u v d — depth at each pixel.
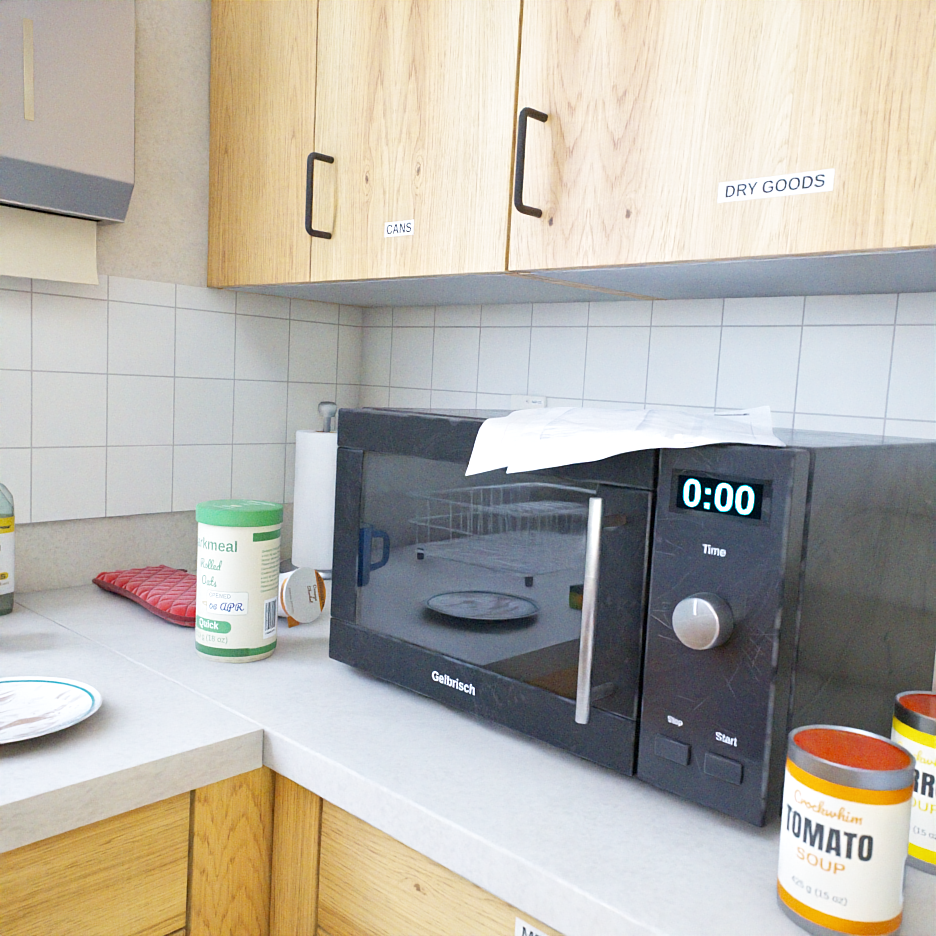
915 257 0.794
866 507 0.770
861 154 0.771
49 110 1.183
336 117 1.234
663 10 0.893
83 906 0.792
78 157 1.214
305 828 0.888
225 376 1.513
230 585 1.037
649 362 1.291
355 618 1.005
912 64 0.743
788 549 0.669
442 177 1.103
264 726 0.871
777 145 0.820
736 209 0.848
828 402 1.122
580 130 0.963
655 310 1.281
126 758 0.786
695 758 0.723
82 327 1.335
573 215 0.973
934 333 1.039
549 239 0.996
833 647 0.750
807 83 0.800
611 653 0.773
